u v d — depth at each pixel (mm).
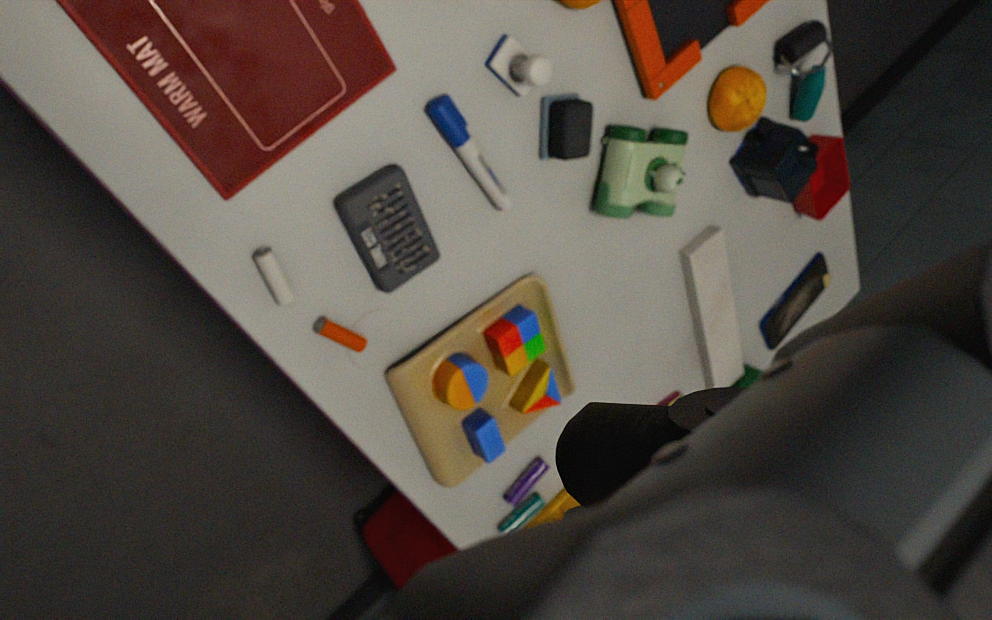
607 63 681
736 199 876
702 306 884
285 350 595
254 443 1562
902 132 2241
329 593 1854
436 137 604
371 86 549
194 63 472
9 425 1259
